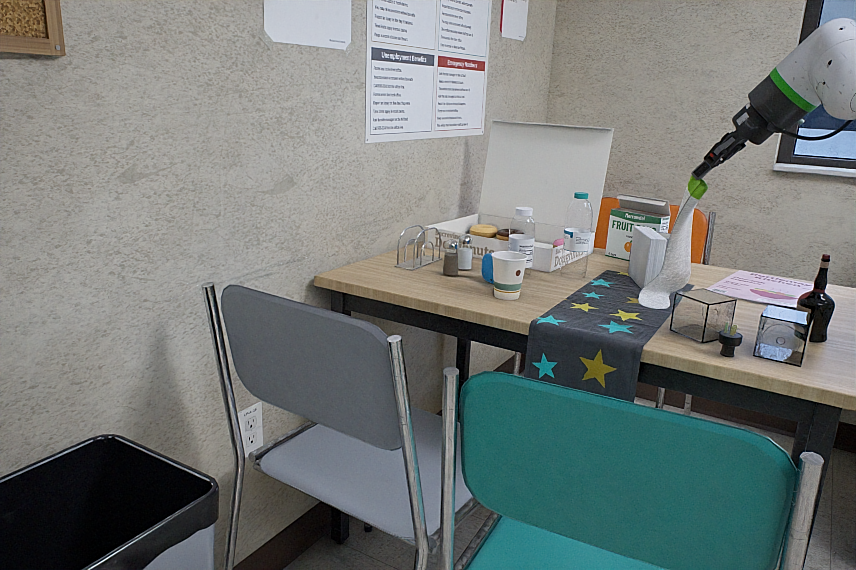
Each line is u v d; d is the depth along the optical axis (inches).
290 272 59.39
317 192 60.57
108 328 44.66
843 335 51.21
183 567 38.28
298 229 59.26
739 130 49.59
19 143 37.63
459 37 77.08
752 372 43.43
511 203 79.45
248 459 59.11
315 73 57.48
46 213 39.67
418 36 69.83
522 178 78.52
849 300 60.58
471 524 73.68
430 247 73.12
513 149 79.00
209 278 51.44
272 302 43.36
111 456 44.59
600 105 99.95
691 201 53.46
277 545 64.76
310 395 45.16
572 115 102.44
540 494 34.88
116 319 45.06
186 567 38.49
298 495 66.50
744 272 68.11
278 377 46.45
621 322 51.81
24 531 40.63
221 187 50.82
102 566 32.96
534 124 77.38
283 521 65.16
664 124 95.94
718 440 28.84
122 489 44.88
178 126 46.50
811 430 43.32
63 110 39.42
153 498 43.18
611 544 34.11
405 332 78.92
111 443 44.37
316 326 41.79
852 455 91.89
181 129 46.76
